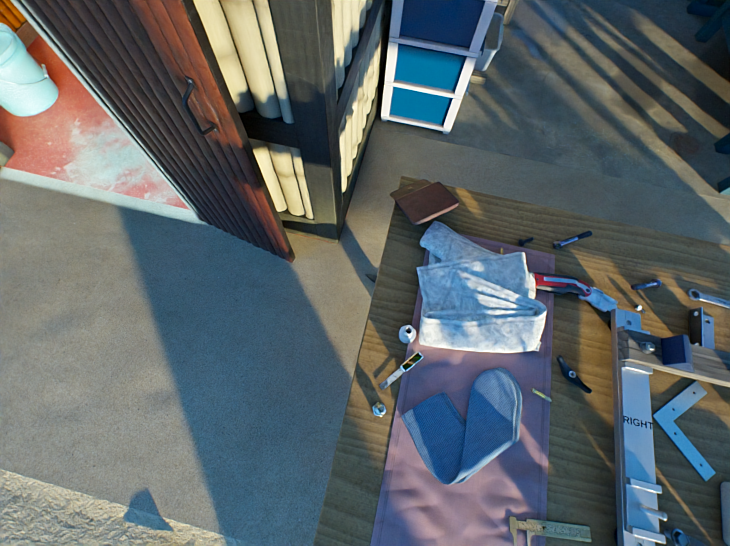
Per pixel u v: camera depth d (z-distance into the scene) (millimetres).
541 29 2038
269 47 686
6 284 1392
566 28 2047
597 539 457
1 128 1679
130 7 548
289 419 1232
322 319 1368
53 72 1823
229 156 840
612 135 1750
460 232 623
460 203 646
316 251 1476
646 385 497
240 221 1256
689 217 1582
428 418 501
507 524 461
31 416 1216
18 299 1370
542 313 501
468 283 545
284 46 672
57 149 1641
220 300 1387
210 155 884
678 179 1658
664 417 513
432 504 467
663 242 625
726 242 1538
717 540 460
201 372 1284
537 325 506
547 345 550
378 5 1140
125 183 1579
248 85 811
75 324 1339
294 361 1306
